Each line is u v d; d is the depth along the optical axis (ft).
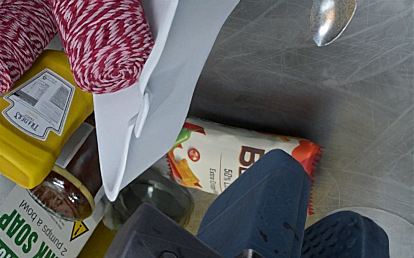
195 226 2.021
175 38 0.486
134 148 0.686
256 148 1.229
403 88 1.040
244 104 1.309
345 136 1.226
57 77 1.335
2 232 1.796
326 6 0.970
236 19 1.104
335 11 0.970
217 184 1.379
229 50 1.185
